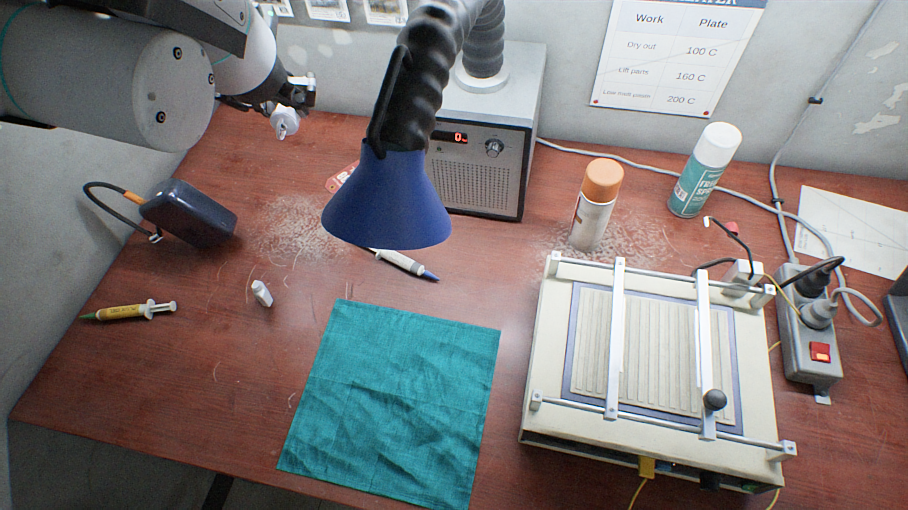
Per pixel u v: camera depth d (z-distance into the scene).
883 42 0.694
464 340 0.754
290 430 0.697
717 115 0.850
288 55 0.952
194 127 0.442
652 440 0.587
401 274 0.824
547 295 0.697
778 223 0.836
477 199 0.837
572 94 0.881
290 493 1.375
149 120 0.388
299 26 0.891
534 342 0.675
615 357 0.595
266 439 0.694
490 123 0.687
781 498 0.620
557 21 0.775
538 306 0.712
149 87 0.379
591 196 0.714
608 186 0.687
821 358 0.665
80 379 0.757
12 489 0.763
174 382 0.746
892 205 0.842
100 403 0.735
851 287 0.766
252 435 0.698
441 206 0.478
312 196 0.926
